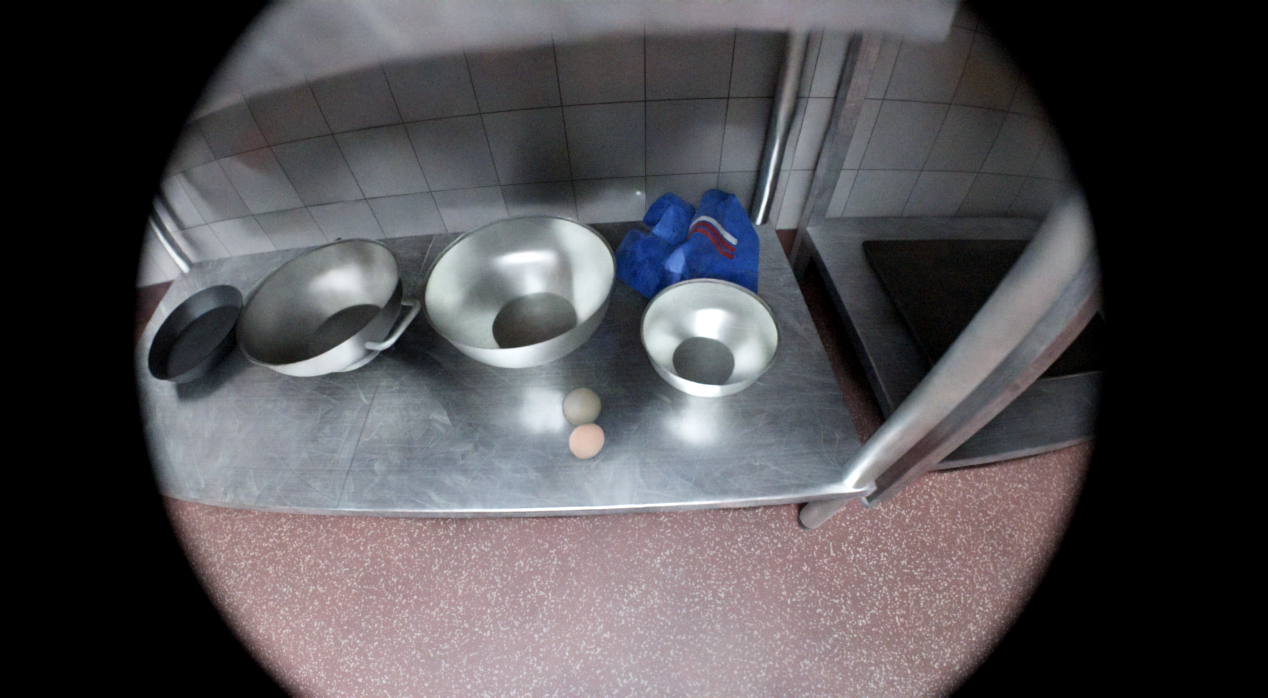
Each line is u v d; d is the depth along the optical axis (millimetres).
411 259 864
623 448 583
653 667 590
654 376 655
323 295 741
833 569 659
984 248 836
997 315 282
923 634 581
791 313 722
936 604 606
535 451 586
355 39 110
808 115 766
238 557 692
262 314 658
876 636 589
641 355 681
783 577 658
